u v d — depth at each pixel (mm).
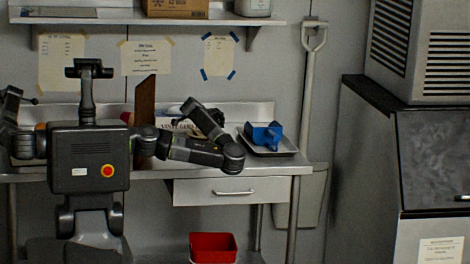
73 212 3417
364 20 4512
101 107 4323
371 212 4175
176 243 4649
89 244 3389
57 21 3910
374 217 4142
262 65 4465
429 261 3988
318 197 4648
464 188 3930
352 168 4393
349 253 4449
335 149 4613
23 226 4442
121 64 4305
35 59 4213
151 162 3898
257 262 4562
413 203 3868
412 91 3988
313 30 4458
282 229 4758
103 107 4325
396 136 3911
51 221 4466
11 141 3388
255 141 4161
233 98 4483
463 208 3917
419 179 3891
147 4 4011
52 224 4472
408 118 3924
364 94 4228
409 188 3874
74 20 3925
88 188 3397
